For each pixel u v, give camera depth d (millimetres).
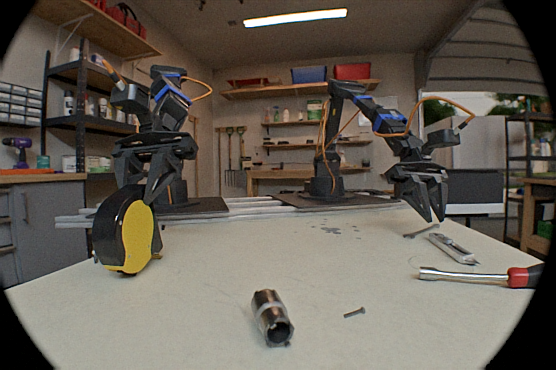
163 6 2522
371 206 857
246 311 265
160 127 423
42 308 239
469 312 232
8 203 1005
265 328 200
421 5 2481
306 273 362
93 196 2016
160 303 277
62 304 256
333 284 325
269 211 764
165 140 417
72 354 177
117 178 382
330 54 3844
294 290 311
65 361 165
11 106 1278
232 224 692
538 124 18107
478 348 174
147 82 2707
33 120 1376
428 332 210
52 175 1212
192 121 3665
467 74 3324
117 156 422
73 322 224
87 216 615
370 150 3873
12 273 986
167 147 395
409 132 552
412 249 448
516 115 2372
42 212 1170
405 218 723
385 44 3457
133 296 290
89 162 1741
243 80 3939
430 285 303
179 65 3342
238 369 180
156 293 301
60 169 1717
